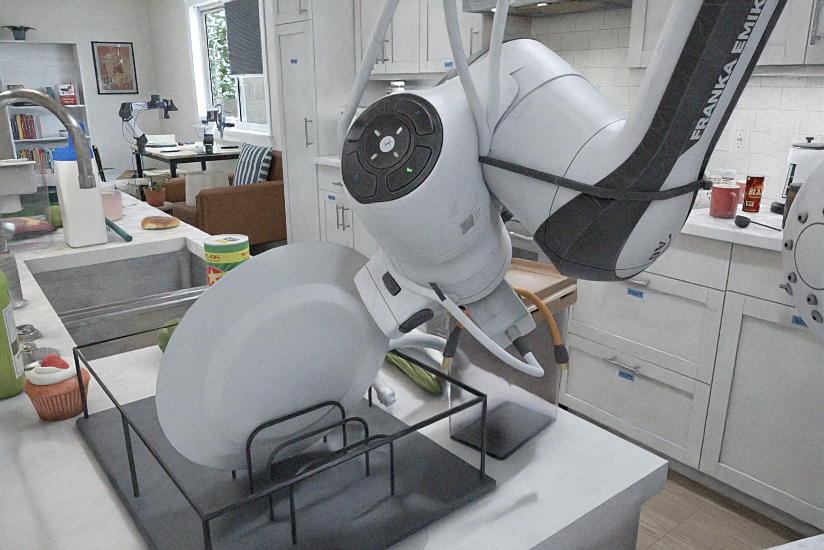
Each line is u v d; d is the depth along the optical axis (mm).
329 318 606
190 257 1745
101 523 601
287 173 4025
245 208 4626
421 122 364
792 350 1753
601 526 639
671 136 324
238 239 958
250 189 4638
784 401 1796
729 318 1875
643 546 1865
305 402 636
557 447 726
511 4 2512
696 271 1932
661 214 356
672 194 346
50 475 675
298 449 689
